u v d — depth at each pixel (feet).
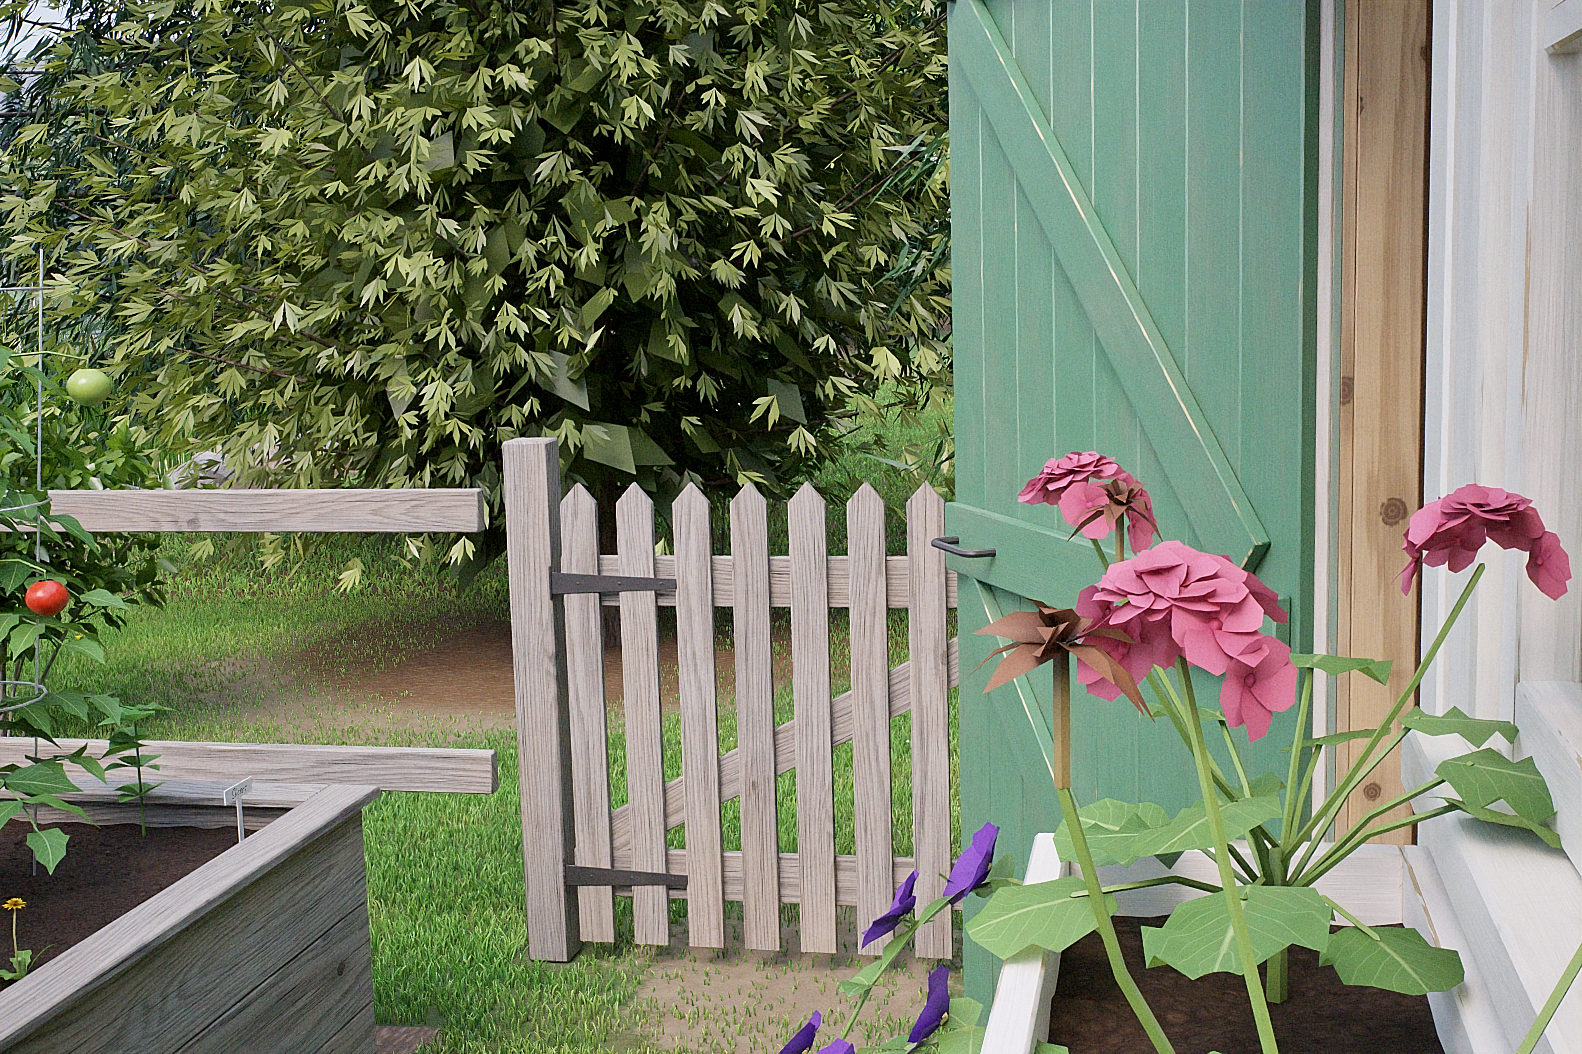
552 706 12.309
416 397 22.050
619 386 23.339
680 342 18.792
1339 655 6.391
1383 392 6.237
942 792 11.849
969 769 9.205
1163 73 6.945
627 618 12.113
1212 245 6.704
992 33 8.236
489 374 20.253
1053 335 7.981
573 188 19.179
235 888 8.786
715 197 19.505
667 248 19.369
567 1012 11.560
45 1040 7.456
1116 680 1.221
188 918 8.371
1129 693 1.220
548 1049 11.055
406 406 20.336
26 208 22.062
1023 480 8.367
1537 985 1.939
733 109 20.314
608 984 12.086
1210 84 6.639
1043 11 7.846
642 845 12.321
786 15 22.923
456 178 20.061
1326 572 6.357
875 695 11.847
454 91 19.440
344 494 12.327
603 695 12.241
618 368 25.216
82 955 7.882
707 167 20.753
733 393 22.156
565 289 20.860
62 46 23.318
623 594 12.095
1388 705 6.381
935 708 11.779
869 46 21.185
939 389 20.039
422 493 12.213
